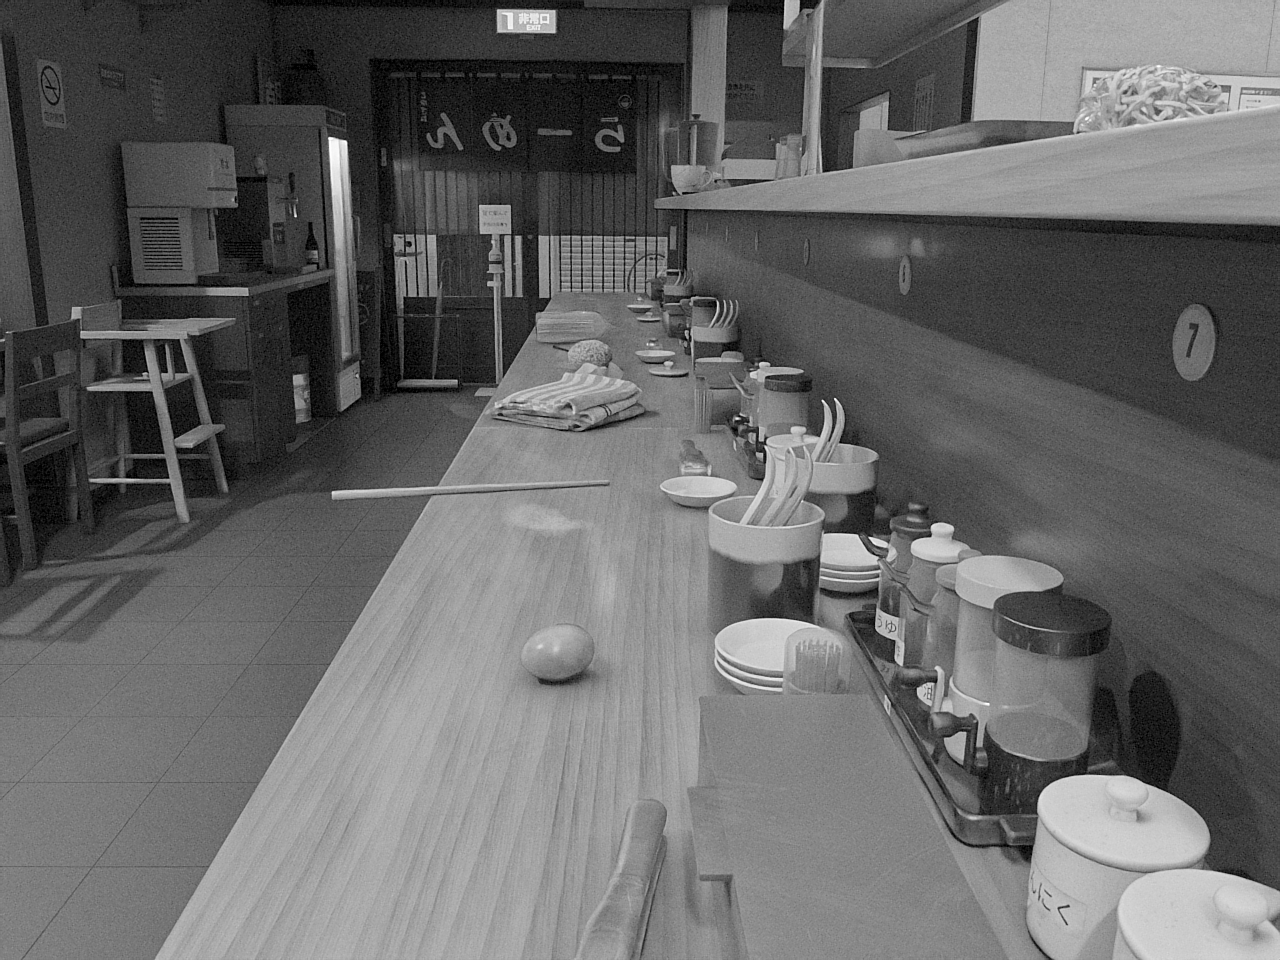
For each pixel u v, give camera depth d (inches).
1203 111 18.50
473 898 20.35
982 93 159.96
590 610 35.09
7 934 68.10
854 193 31.64
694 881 20.97
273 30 255.84
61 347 140.56
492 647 32.04
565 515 45.84
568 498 48.51
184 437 160.94
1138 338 24.49
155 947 67.34
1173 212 13.70
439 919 19.73
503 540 42.31
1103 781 19.72
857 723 22.27
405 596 36.12
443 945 19.02
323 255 229.28
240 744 93.33
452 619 34.17
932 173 24.01
